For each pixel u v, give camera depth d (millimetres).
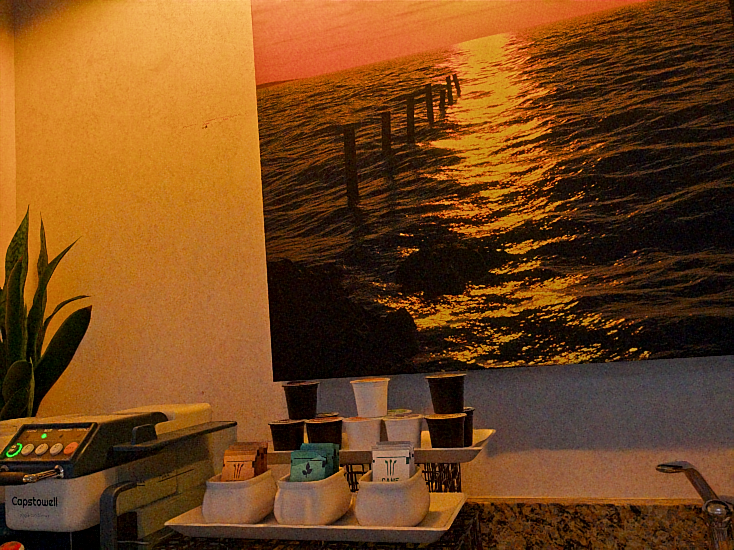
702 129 840
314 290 1009
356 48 1020
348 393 1015
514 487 917
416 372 942
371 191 990
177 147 1167
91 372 1189
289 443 779
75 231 1231
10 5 1331
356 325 980
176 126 1172
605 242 869
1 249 1244
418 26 987
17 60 1322
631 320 849
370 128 1000
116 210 1202
